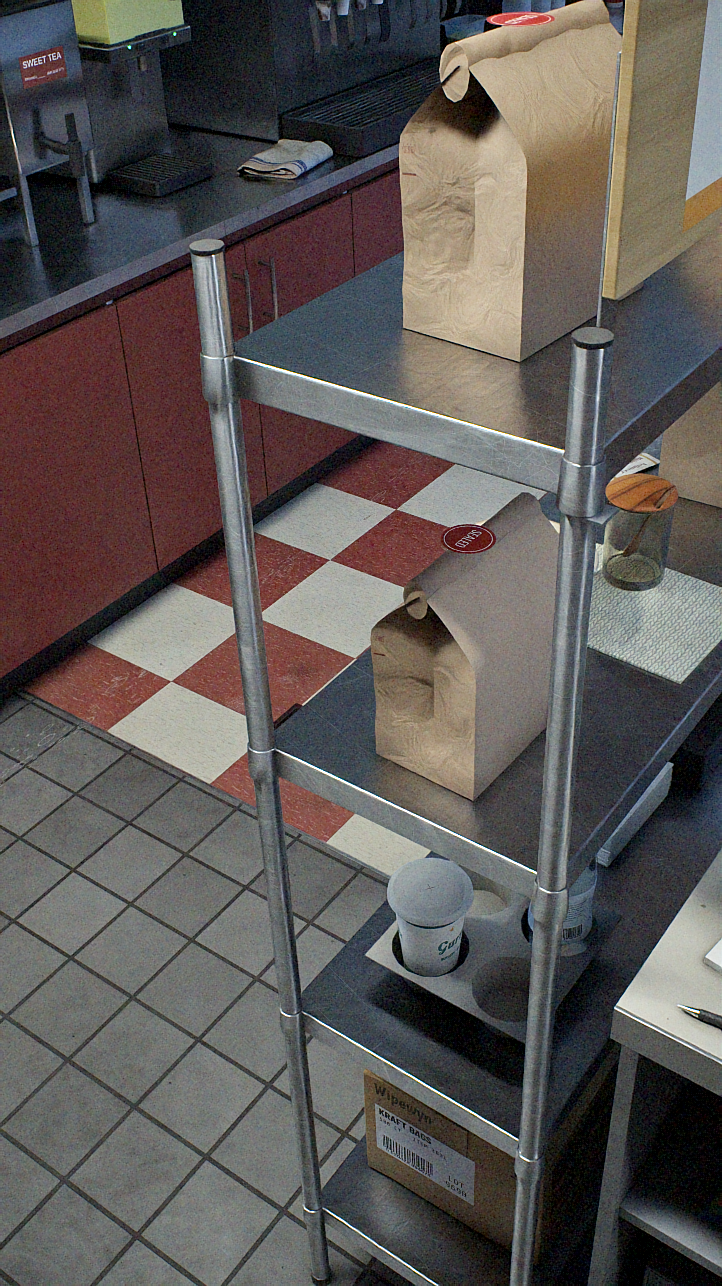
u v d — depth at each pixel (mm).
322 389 934
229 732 2800
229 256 2933
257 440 3249
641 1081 1193
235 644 3059
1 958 2318
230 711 2858
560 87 898
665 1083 1297
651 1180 1337
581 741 1205
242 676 1160
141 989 2251
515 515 1137
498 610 1092
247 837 2541
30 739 2806
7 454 2586
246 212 2914
